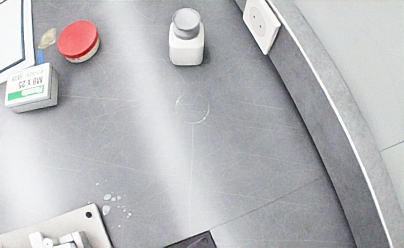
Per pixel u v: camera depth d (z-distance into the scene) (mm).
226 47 509
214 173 442
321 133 392
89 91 476
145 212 421
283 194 435
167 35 513
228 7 538
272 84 490
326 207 430
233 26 524
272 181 441
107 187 430
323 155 407
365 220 337
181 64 487
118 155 446
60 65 491
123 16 525
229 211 426
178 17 410
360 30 284
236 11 535
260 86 488
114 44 505
